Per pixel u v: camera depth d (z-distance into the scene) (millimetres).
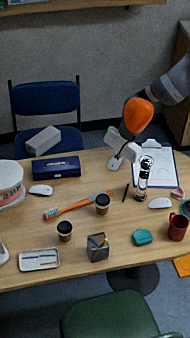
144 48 2557
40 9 1938
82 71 2622
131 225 1847
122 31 2405
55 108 2329
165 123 3225
